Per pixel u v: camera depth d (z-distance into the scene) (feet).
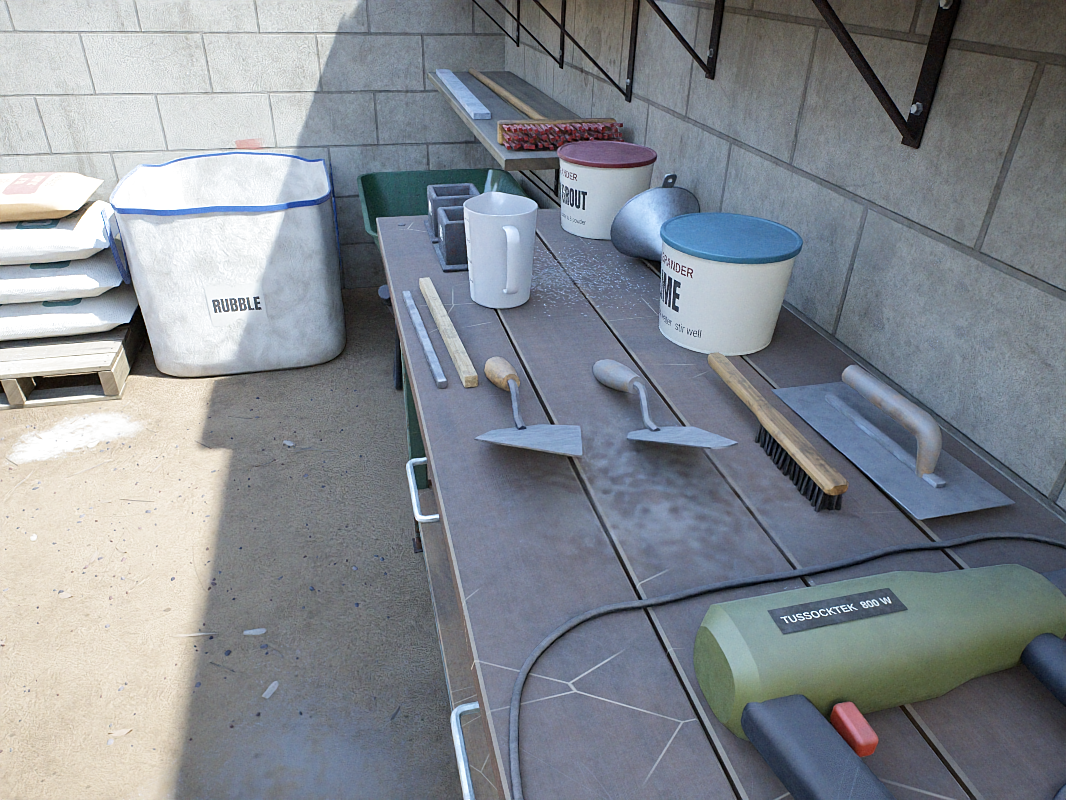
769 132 4.102
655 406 3.024
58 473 7.101
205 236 7.878
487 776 3.918
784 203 4.034
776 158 4.063
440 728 4.882
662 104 5.393
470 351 3.394
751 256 3.133
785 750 1.521
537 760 1.684
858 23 3.328
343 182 10.314
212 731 4.821
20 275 8.024
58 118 9.102
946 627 1.711
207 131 9.576
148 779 4.534
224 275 8.129
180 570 6.047
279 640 5.465
